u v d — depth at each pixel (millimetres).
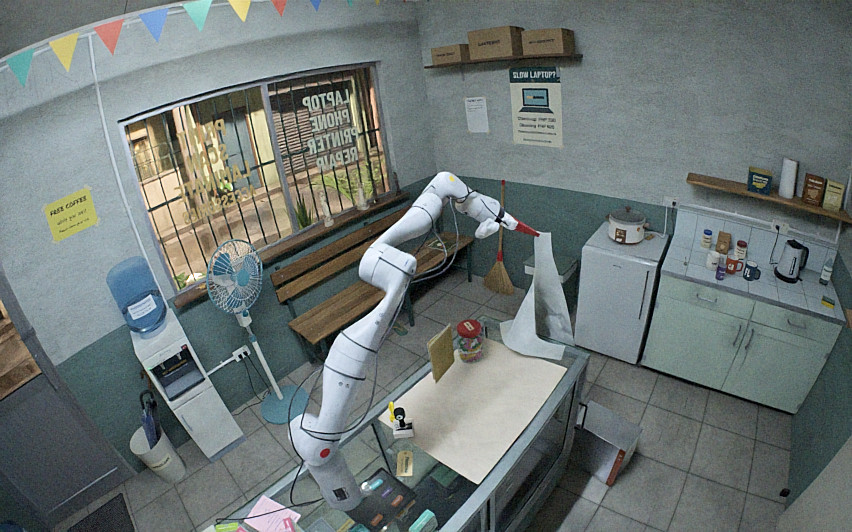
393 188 3232
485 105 2843
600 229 2440
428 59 2982
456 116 3080
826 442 967
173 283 1979
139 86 1479
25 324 1192
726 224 1942
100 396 1605
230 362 2334
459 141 3181
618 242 2202
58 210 1287
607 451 1542
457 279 3731
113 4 1064
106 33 872
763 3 1177
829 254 1444
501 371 1283
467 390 1226
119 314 1677
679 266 1884
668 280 1895
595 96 2229
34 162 1113
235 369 2373
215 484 1824
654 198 2257
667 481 1531
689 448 1662
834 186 1232
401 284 762
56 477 1319
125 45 1329
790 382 1472
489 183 3171
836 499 642
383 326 768
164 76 1574
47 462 1278
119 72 1360
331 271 2774
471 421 1106
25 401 1191
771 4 1143
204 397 1866
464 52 2560
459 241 3420
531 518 1447
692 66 1691
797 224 1576
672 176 2103
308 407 2416
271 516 837
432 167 3453
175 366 1808
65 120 1199
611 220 2210
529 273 2884
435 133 3317
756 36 1314
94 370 1569
